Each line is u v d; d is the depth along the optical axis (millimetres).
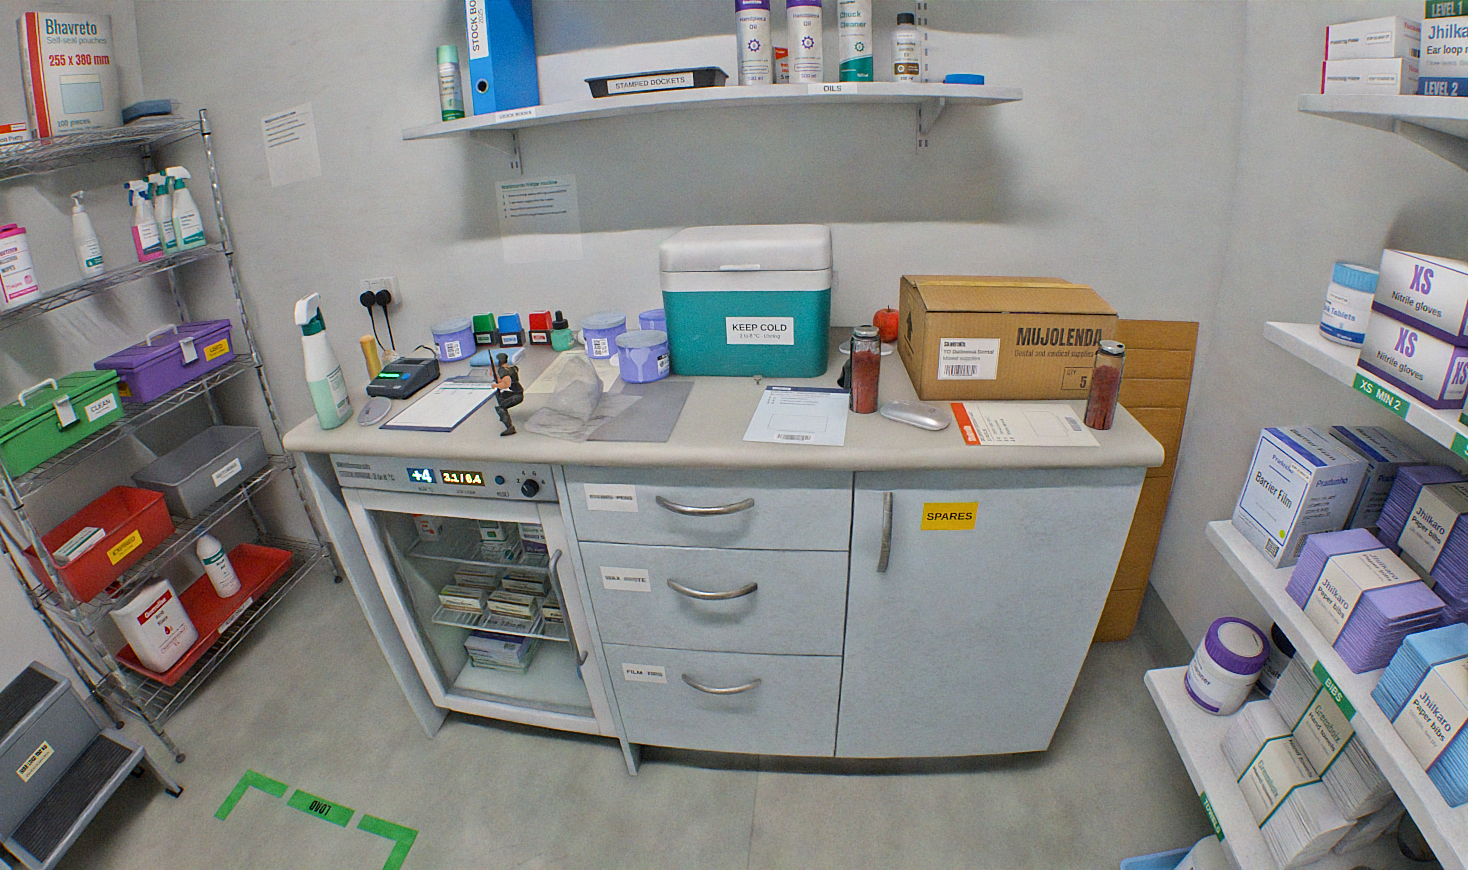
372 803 1129
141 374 1176
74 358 1161
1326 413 876
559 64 1206
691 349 1110
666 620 1034
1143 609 1549
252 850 950
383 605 1200
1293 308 966
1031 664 999
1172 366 1291
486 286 1436
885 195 1254
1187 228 1185
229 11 1178
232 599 1529
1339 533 573
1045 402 957
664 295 1084
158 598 1231
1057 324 910
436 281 1444
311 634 1635
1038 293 968
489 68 1007
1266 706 674
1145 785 1085
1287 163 936
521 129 1272
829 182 1257
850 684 1055
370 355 1123
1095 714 1297
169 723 1220
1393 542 542
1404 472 527
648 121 1243
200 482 1364
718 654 1055
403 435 950
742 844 1096
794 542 935
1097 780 1127
